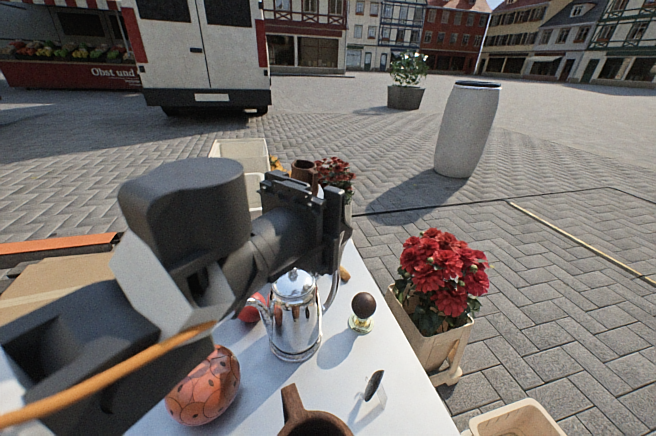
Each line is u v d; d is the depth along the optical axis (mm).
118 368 121
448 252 782
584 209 2389
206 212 155
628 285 1546
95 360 125
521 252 1793
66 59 7521
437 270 762
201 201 151
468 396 989
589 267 1675
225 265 192
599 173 3268
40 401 107
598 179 3084
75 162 2880
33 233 1757
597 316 1340
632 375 1084
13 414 101
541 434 630
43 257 1519
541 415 627
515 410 630
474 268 750
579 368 1100
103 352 128
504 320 1295
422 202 2378
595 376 1073
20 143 3375
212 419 435
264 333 612
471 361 1107
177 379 158
